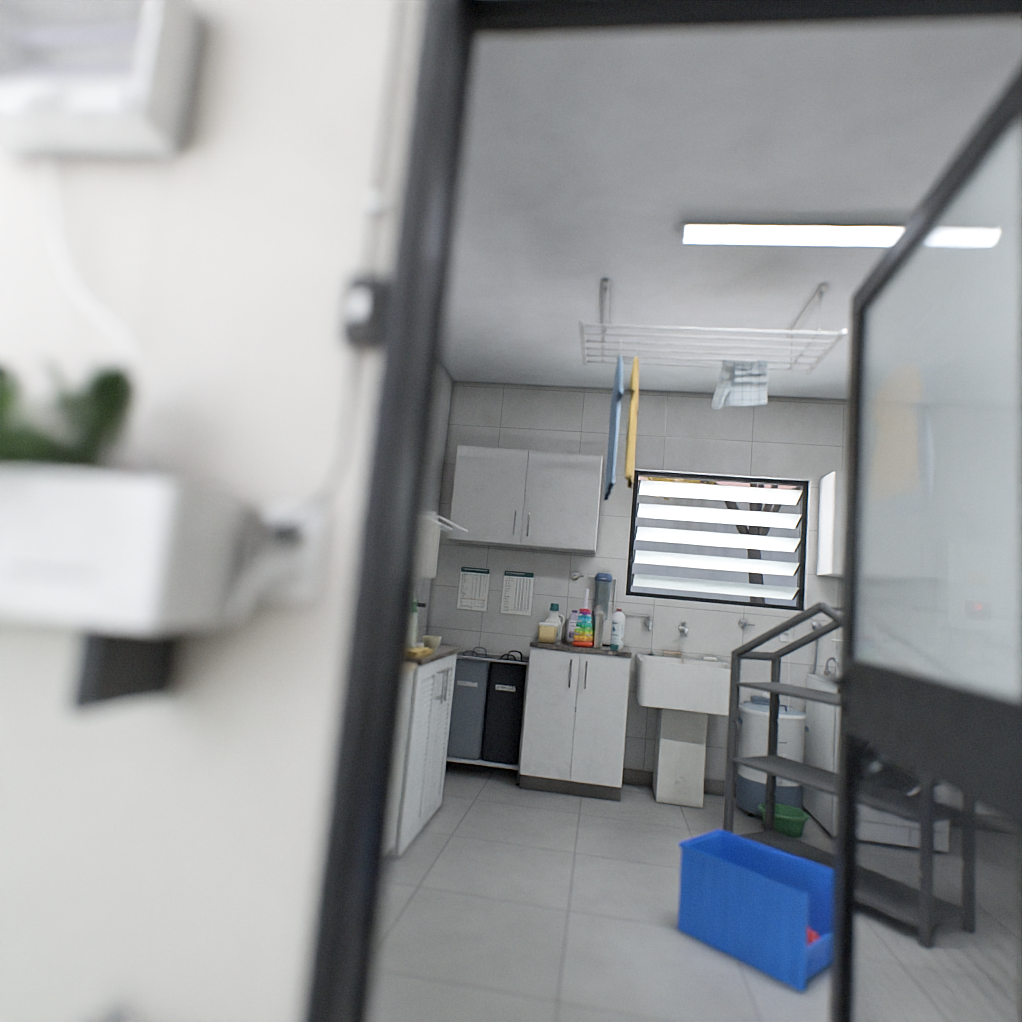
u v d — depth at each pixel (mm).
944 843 3653
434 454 4699
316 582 867
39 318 977
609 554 4736
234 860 834
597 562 4739
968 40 1764
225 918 826
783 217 2611
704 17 1040
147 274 963
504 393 4996
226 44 998
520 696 4312
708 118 2124
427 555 3378
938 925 2770
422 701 3154
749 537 4651
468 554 4869
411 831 3116
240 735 854
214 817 845
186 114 991
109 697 763
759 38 1814
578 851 3209
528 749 4113
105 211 987
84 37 968
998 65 1832
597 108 2124
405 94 947
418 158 918
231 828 840
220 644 874
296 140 961
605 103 2100
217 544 815
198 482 909
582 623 4213
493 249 3057
